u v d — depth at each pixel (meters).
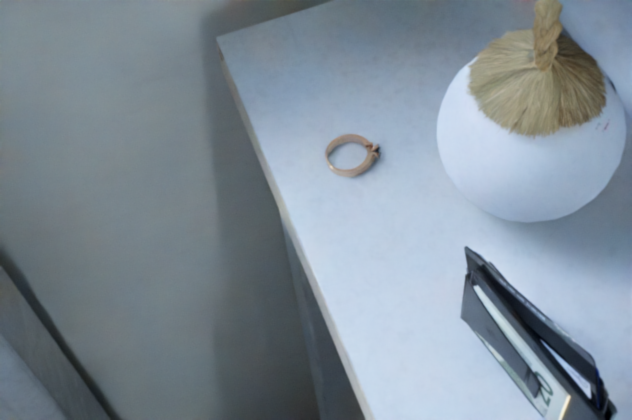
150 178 0.576
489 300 0.320
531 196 0.337
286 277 0.729
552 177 0.331
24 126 0.505
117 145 0.542
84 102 0.506
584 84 0.328
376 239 0.380
